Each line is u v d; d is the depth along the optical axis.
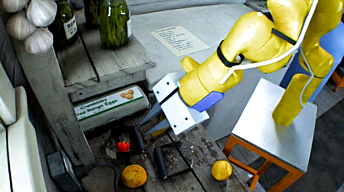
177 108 0.443
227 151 0.835
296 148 0.725
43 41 0.269
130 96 0.759
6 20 0.252
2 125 0.236
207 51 1.014
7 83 0.255
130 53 0.489
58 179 0.402
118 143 0.671
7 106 0.232
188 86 0.397
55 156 0.417
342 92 2.519
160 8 1.367
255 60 0.316
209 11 1.359
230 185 0.646
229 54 0.318
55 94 0.399
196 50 1.008
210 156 0.710
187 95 0.404
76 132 0.507
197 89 0.387
